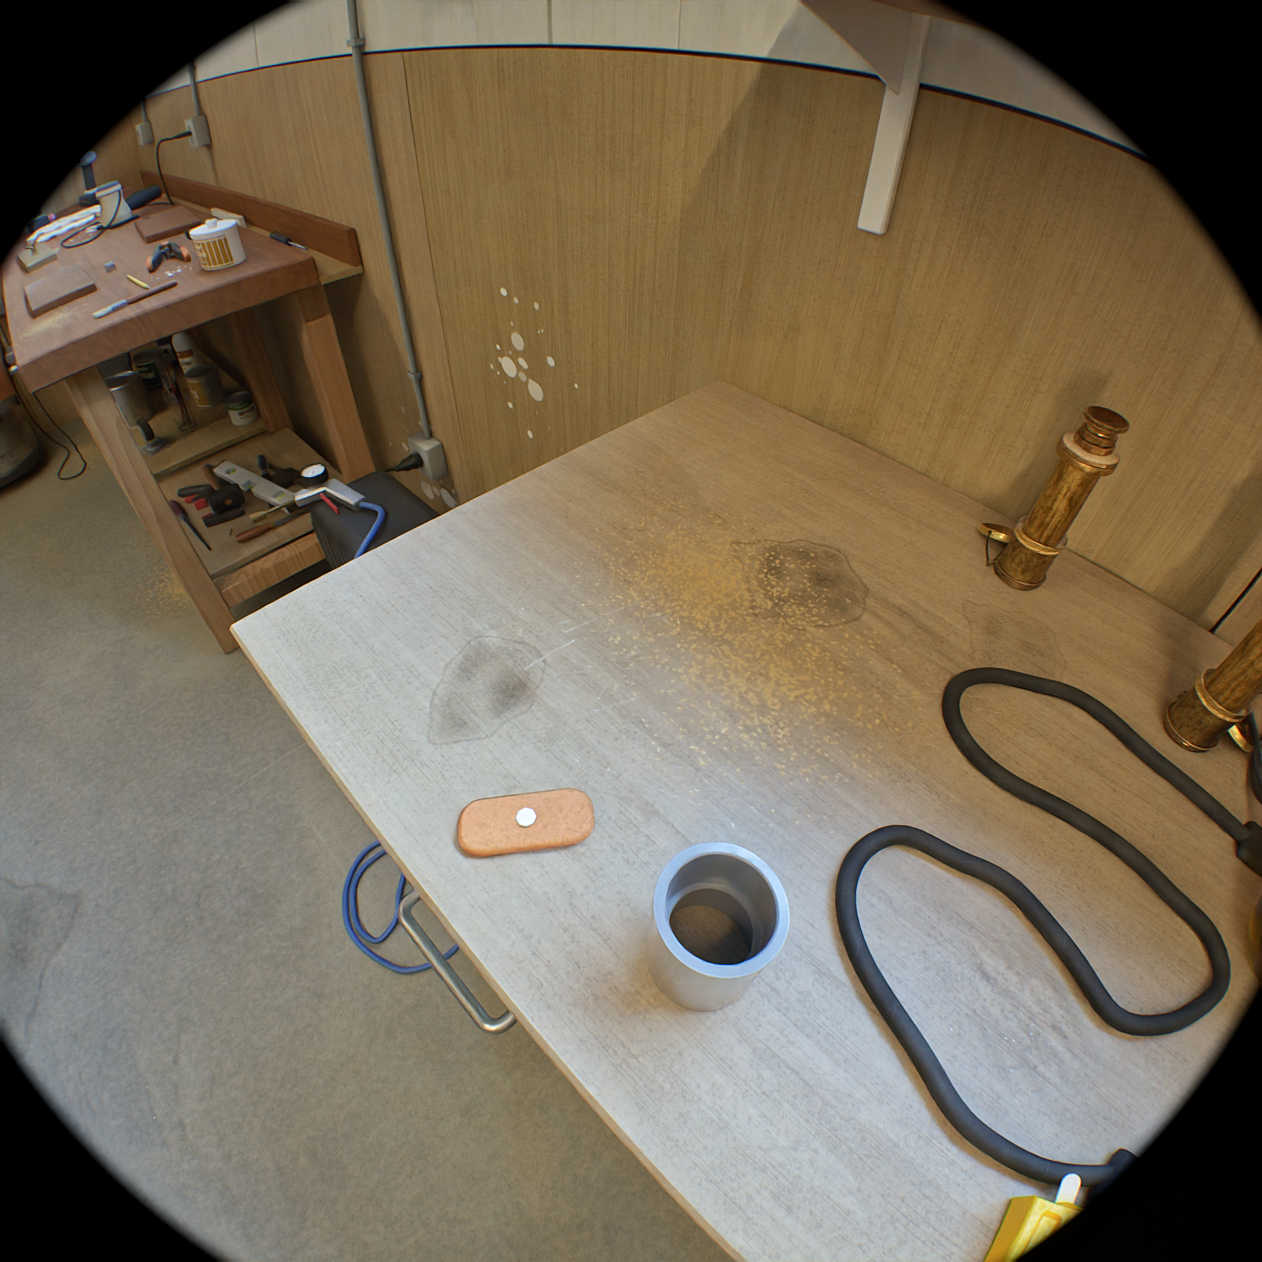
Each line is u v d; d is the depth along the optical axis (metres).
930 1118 0.270
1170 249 0.369
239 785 1.372
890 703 0.432
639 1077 0.285
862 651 0.463
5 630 1.673
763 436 0.660
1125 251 0.396
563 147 0.719
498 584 0.505
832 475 0.614
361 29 0.834
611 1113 0.275
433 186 0.937
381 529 1.087
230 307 1.101
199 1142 0.913
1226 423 0.403
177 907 1.183
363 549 1.050
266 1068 1.005
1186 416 0.424
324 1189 0.889
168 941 1.138
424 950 0.415
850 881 0.338
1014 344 0.496
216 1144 0.915
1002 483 0.569
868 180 0.496
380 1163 0.922
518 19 0.647
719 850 0.286
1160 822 0.369
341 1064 1.019
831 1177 0.256
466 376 1.175
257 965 1.121
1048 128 0.383
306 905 1.202
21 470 2.132
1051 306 0.458
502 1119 0.975
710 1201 0.251
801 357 0.655
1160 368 0.421
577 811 0.368
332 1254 0.823
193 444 1.955
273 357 2.012
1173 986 0.301
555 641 0.465
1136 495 0.484
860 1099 0.277
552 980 0.314
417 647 0.460
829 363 0.636
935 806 0.380
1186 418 0.425
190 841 1.278
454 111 0.810
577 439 1.026
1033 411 0.514
